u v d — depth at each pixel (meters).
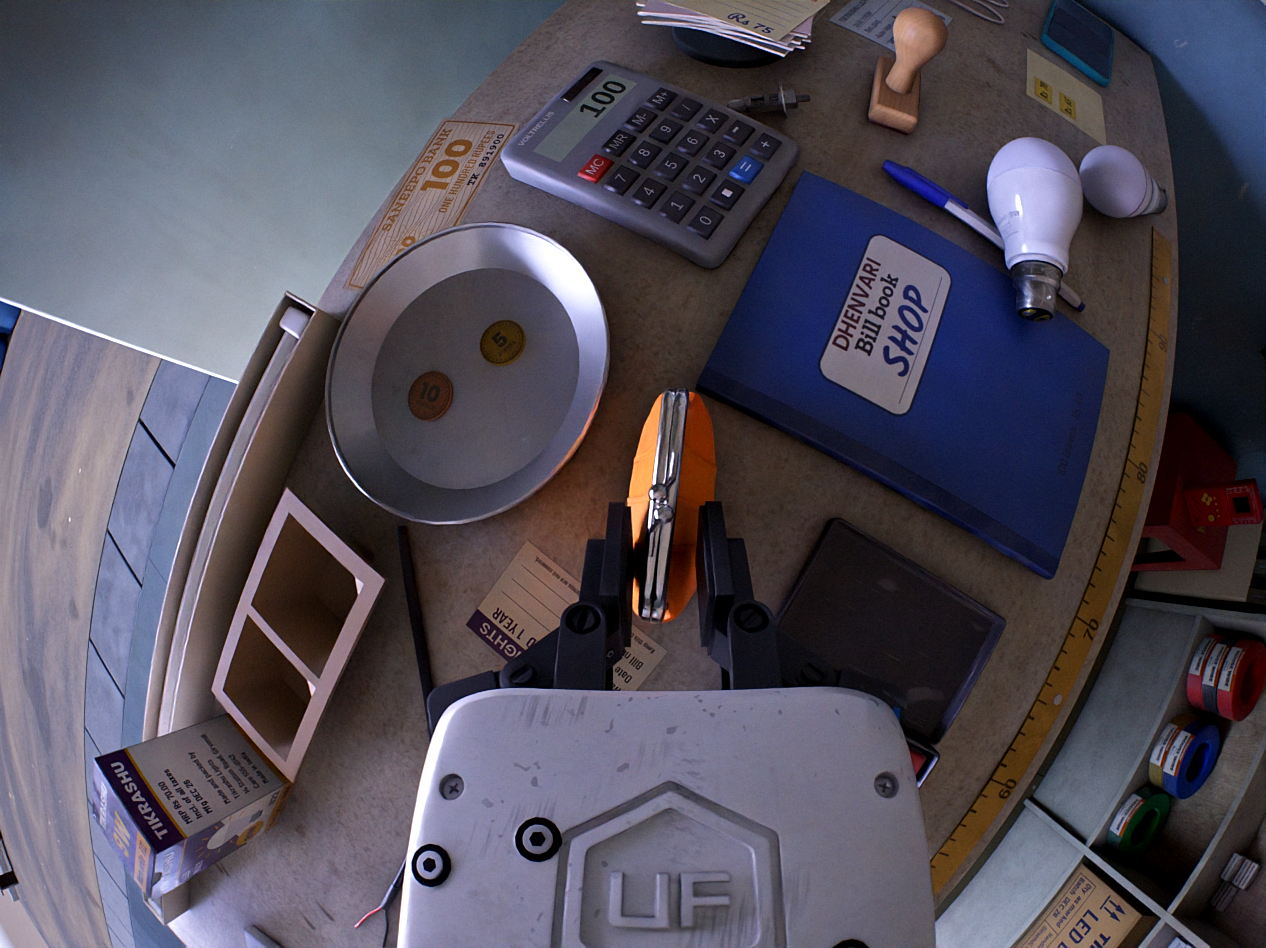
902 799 0.070
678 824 0.071
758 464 0.219
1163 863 0.479
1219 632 0.621
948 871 0.182
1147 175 0.159
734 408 0.219
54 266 0.186
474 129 0.260
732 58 0.236
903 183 0.219
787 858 0.064
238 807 0.178
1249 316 0.347
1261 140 0.158
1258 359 0.376
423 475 0.233
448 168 0.258
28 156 0.117
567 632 0.120
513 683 0.114
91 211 0.196
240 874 0.230
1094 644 0.186
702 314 0.229
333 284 0.259
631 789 0.076
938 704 0.194
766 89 0.240
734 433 0.222
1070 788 0.804
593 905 0.060
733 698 0.089
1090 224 0.207
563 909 0.059
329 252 0.475
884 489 0.211
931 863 0.184
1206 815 0.443
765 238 0.229
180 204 0.275
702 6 0.211
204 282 0.343
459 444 0.233
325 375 0.243
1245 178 0.215
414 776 0.223
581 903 0.060
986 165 0.219
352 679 0.232
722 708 0.088
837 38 0.239
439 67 0.438
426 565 0.233
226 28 0.204
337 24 0.293
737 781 0.076
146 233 0.258
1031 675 0.191
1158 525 0.591
